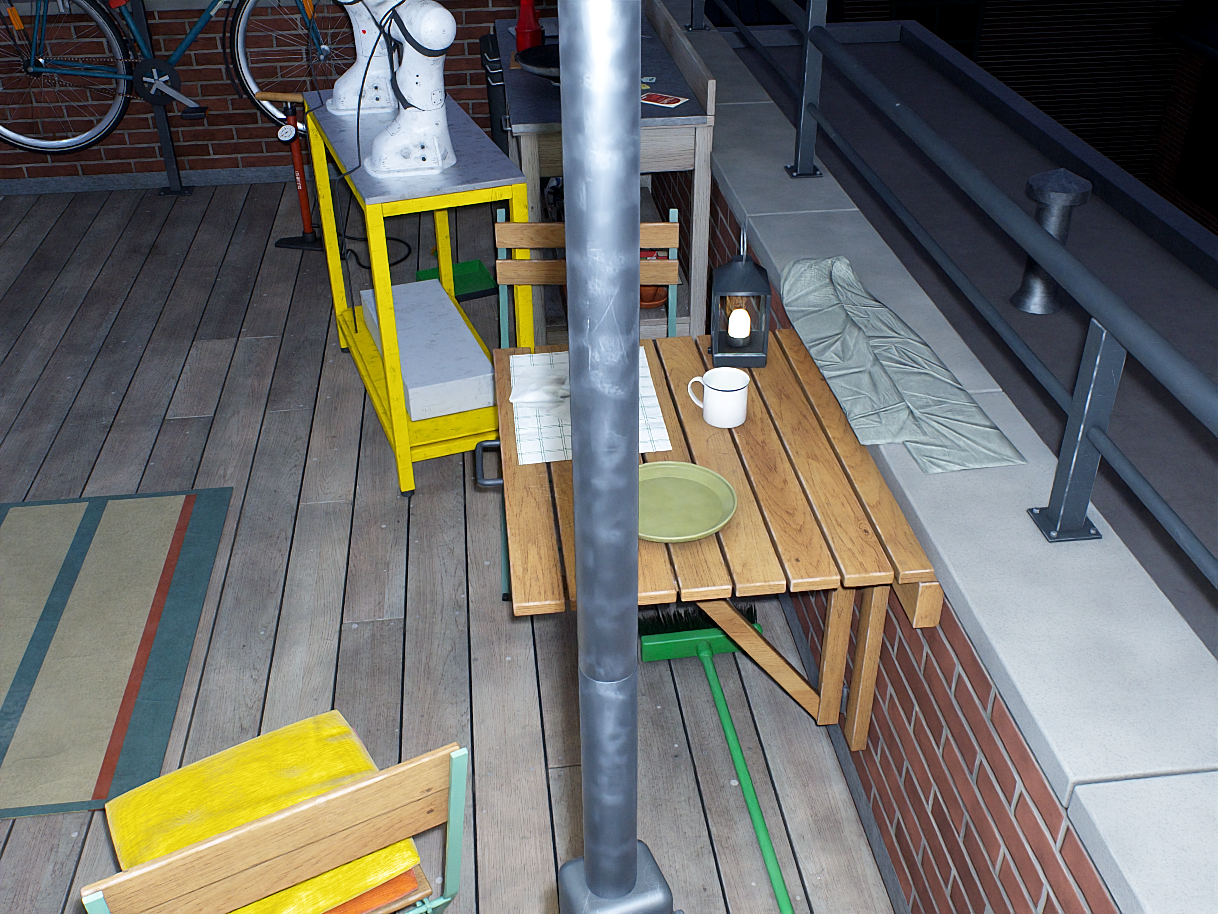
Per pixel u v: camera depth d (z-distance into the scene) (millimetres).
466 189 2825
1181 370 1412
